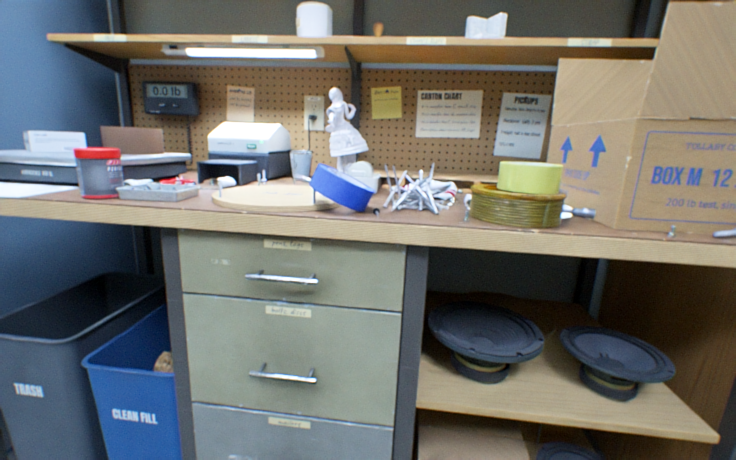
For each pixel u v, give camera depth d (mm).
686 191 592
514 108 1160
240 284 689
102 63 1192
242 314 704
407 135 1221
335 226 617
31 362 837
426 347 937
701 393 843
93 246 1357
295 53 998
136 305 1024
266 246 665
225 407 762
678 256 560
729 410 666
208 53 1031
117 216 664
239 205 648
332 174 621
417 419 1001
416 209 724
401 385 706
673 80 546
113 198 711
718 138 570
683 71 541
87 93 1282
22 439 908
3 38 1030
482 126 1185
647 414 729
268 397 741
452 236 596
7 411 888
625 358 805
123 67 1269
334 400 723
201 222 646
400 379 703
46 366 834
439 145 1215
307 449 759
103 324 912
